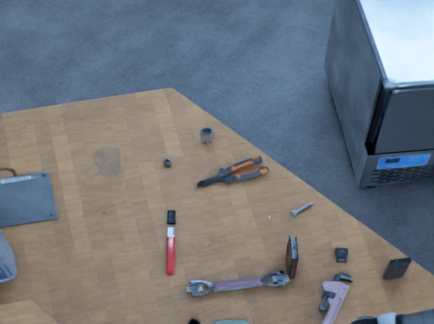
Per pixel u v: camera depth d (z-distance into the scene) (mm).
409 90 2763
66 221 2446
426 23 2875
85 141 2598
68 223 2442
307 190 2495
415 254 3321
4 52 3917
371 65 2906
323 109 3713
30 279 2345
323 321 2258
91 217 2452
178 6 4060
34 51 3916
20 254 2388
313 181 3513
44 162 2557
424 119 2948
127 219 2448
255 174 2499
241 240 2407
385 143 3082
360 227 2425
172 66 3854
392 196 3469
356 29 3037
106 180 2520
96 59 3883
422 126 2993
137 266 2365
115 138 2602
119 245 2402
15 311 2057
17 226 2438
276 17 4014
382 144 3087
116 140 2598
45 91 3785
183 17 4020
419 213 3423
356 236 2409
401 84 2730
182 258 2378
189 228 2430
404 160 3220
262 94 3761
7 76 3836
